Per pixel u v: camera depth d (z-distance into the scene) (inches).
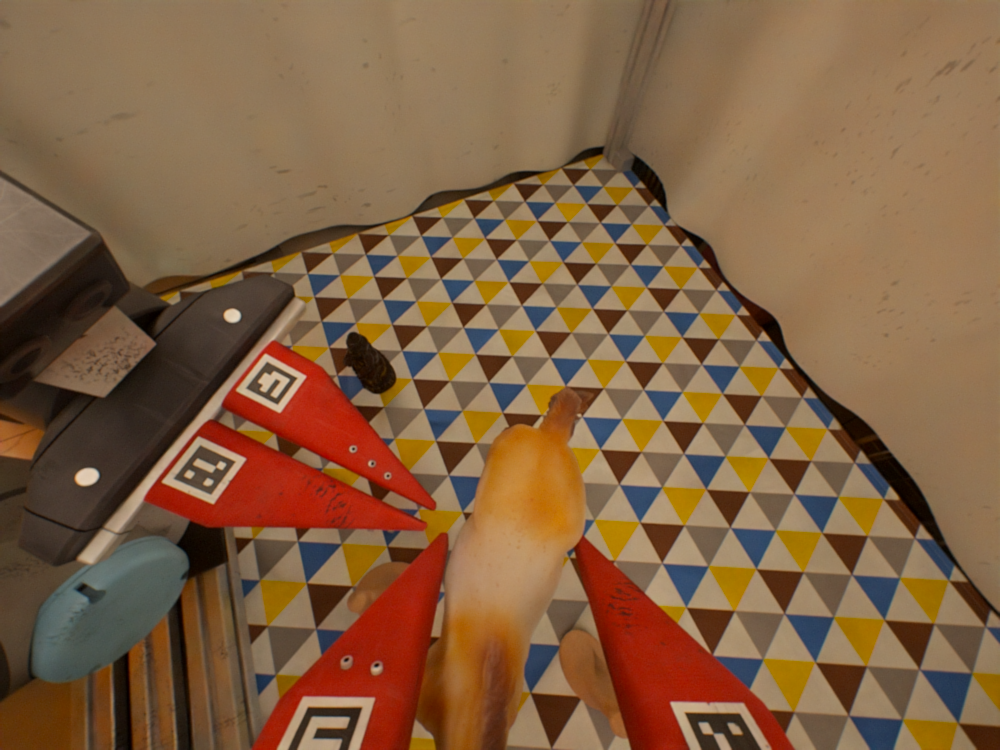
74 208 19.14
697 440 19.96
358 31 16.78
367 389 21.04
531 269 24.40
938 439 17.45
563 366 21.69
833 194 16.95
